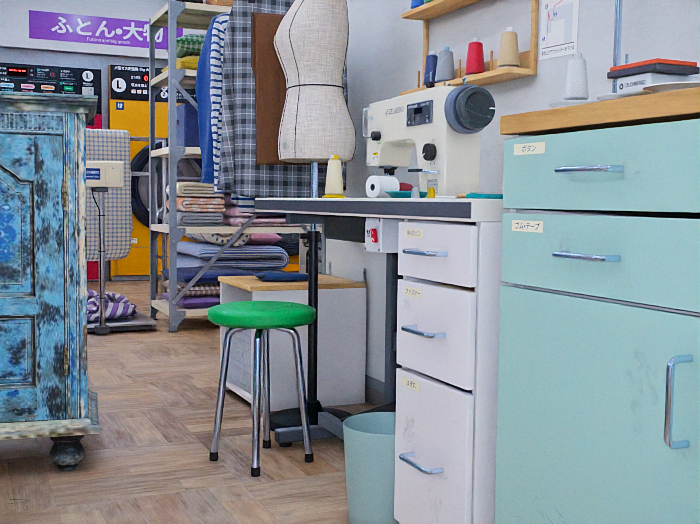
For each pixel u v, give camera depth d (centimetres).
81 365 232.6
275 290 302.7
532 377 141.7
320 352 311.2
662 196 114.9
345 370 315.7
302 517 203.2
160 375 364.9
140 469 237.7
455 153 200.8
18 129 223.9
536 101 224.3
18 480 227.1
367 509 190.6
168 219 518.6
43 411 230.4
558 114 133.8
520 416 144.9
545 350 138.4
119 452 253.4
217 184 301.3
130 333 477.7
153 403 314.7
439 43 268.8
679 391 112.7
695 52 175.8
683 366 112.0
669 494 114.6
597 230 126.7
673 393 109.6
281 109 298.7
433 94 204.0
